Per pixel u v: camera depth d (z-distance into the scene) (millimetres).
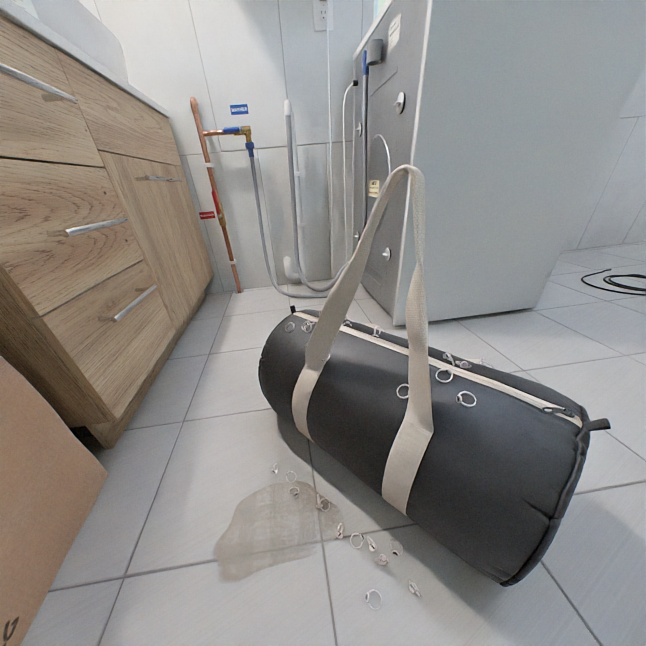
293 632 321
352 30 943
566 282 1152
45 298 394
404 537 395
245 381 744
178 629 331
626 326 824
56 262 421
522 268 851
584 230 1481
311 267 1397
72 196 473
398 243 795
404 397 332
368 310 1072
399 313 885
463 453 282
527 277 872
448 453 290
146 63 923
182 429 611
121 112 674
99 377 479
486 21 530
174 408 673
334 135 1101
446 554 374
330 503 444
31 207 391
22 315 378
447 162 658
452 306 897
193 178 1120
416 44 574
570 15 541
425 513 320
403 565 367
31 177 398
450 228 750
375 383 365
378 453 346
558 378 654
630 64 597
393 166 760
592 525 389
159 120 911
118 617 345
